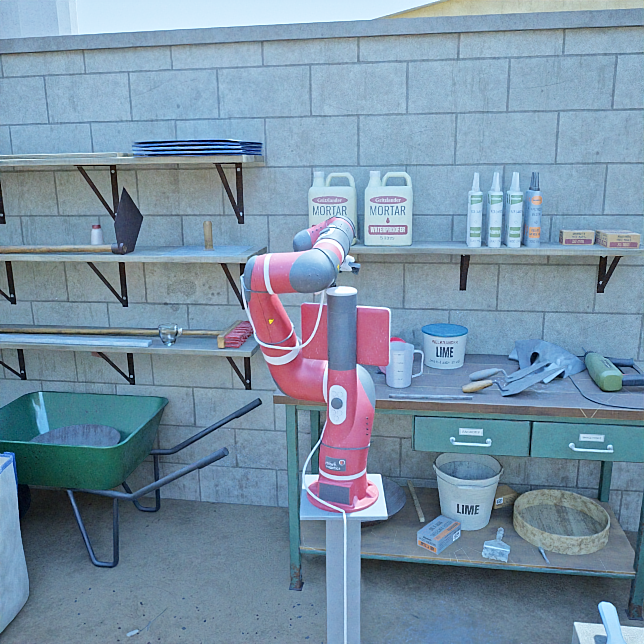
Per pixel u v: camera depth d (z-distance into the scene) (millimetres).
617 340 2741
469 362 2697
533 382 2269
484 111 2598
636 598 2357
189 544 2897
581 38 2476
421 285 2815
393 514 2559
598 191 2605
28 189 2993
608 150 2561
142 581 2640
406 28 2539
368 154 2712
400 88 2626
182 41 2686
